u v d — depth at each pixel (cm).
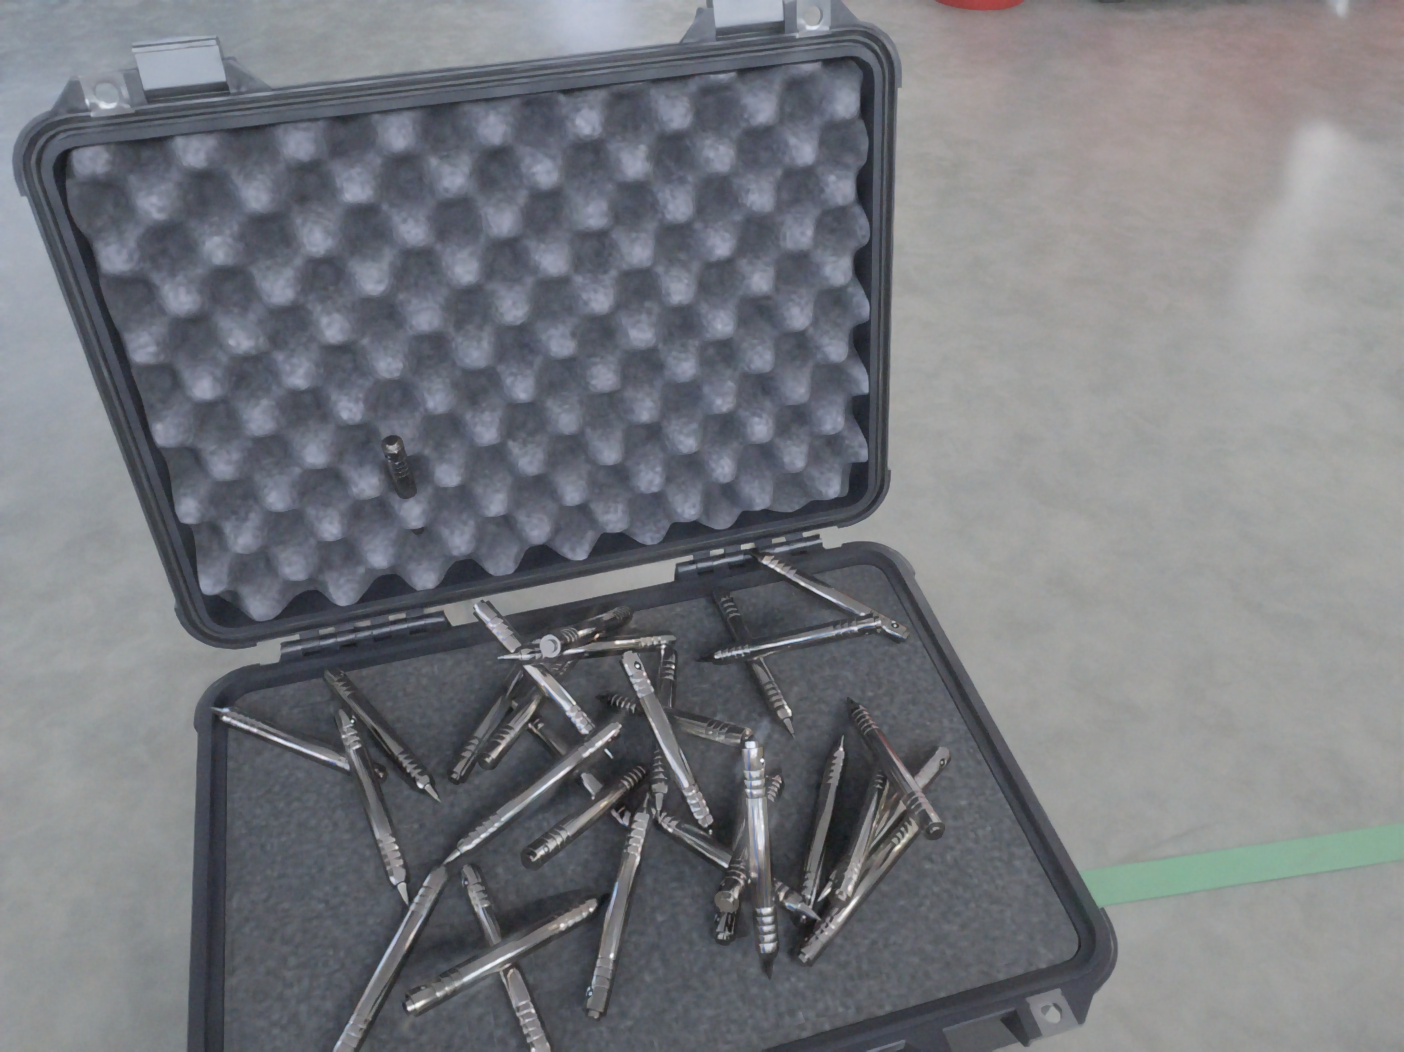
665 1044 55.3
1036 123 150.3
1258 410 108.5
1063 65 163.0
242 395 64.4
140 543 95.6
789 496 78.2
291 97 56.9
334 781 65.6
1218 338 116.7
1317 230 131.6
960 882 61.4
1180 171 141.3
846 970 58.0
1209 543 96.1
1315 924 72.4
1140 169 141.6
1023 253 127.9
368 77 57.5
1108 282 123.8
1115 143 146.4
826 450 77.7
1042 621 90.0
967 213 134.0
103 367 60.8
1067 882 61.0
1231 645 88.3
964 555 95.0
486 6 177.6
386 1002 56.7
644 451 73.5
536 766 66.4
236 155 58.8
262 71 160.7
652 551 75.3
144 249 59.1
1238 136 147.9
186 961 70.4
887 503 99.4
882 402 75.2
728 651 70.3
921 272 125.1
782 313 69.9
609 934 57.6
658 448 73.4
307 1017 56.2
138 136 55.5
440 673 71.1
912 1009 56.5
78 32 170.0
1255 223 132.6
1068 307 120.5
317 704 69.5
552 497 72.8
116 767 80.2
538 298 67.0
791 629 73.7
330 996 56.9
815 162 65.8
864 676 71.1
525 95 60.0
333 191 60.5
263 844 62.8
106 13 175.1
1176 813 78.0
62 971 70.0
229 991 57.1
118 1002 68.7
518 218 62.4
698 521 77.0
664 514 75.8
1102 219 133.1
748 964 58.2
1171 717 83.6
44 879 74.2
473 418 68.0
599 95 61.4
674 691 68.7
